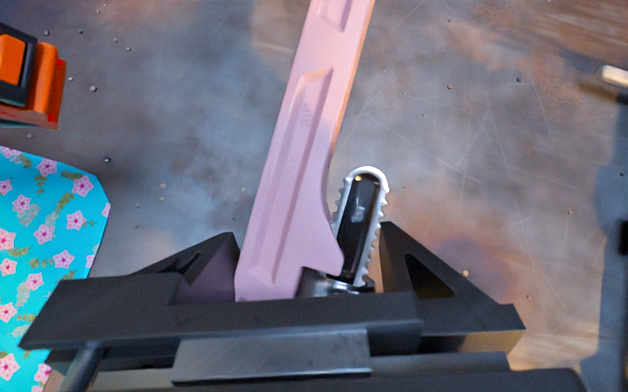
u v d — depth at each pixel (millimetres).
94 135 191
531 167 214
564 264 204
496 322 91
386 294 72
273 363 65
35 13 201
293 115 123
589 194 214
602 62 233
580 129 222
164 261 103
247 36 211
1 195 179
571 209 211
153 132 195
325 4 124
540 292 199
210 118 200
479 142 213
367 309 70
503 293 197
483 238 202
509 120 218
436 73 219
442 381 59
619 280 205
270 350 67
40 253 176
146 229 185
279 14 216
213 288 102
